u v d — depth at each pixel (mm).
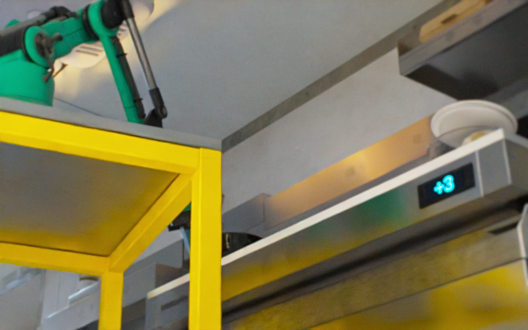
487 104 1212
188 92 2915
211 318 981
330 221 1164
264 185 2871
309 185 2506
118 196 1203
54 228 1311
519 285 910
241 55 2712
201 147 1069
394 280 1058
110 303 1382
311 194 2487
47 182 1166
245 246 1427
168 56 2746
